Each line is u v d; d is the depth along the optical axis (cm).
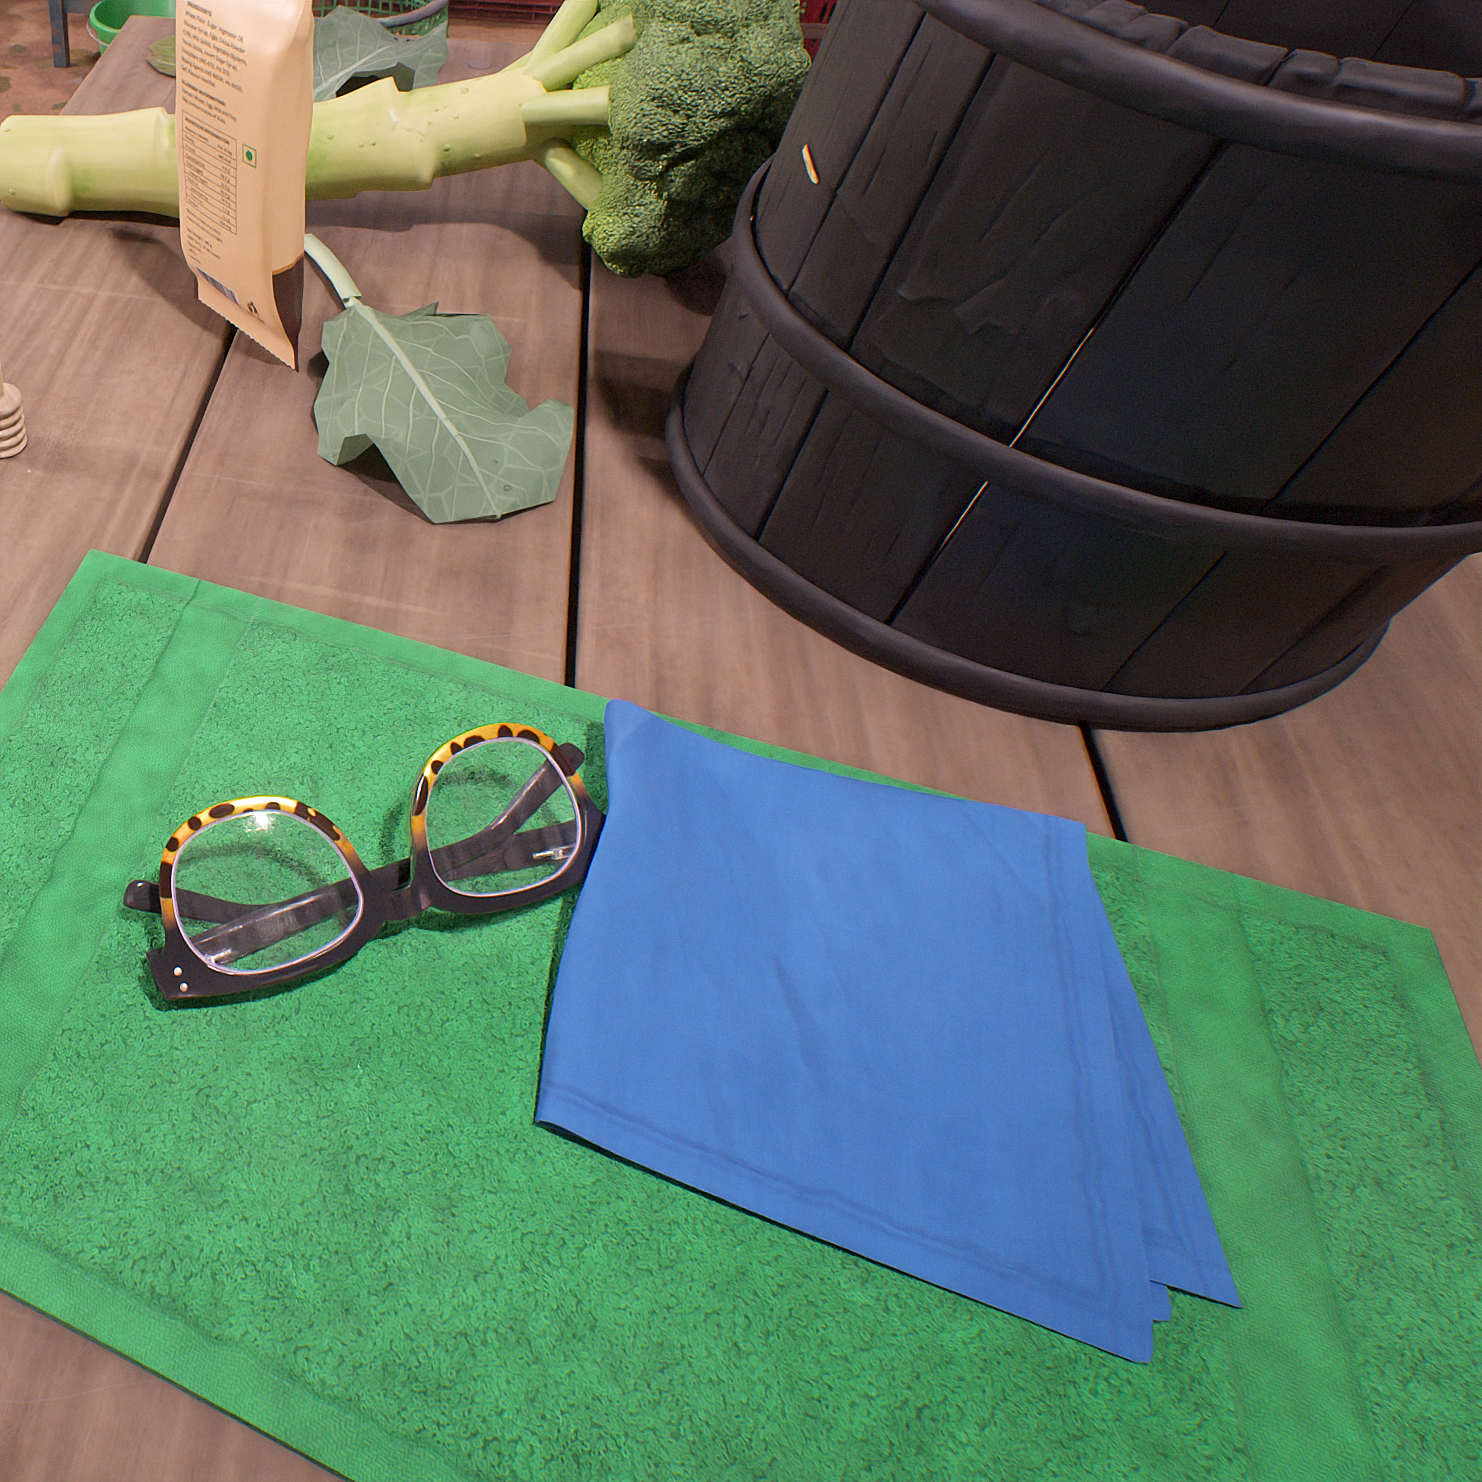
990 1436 25.6
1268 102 26.0
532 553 45.3
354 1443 26.0
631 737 36.3
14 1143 30.8
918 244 33.9
